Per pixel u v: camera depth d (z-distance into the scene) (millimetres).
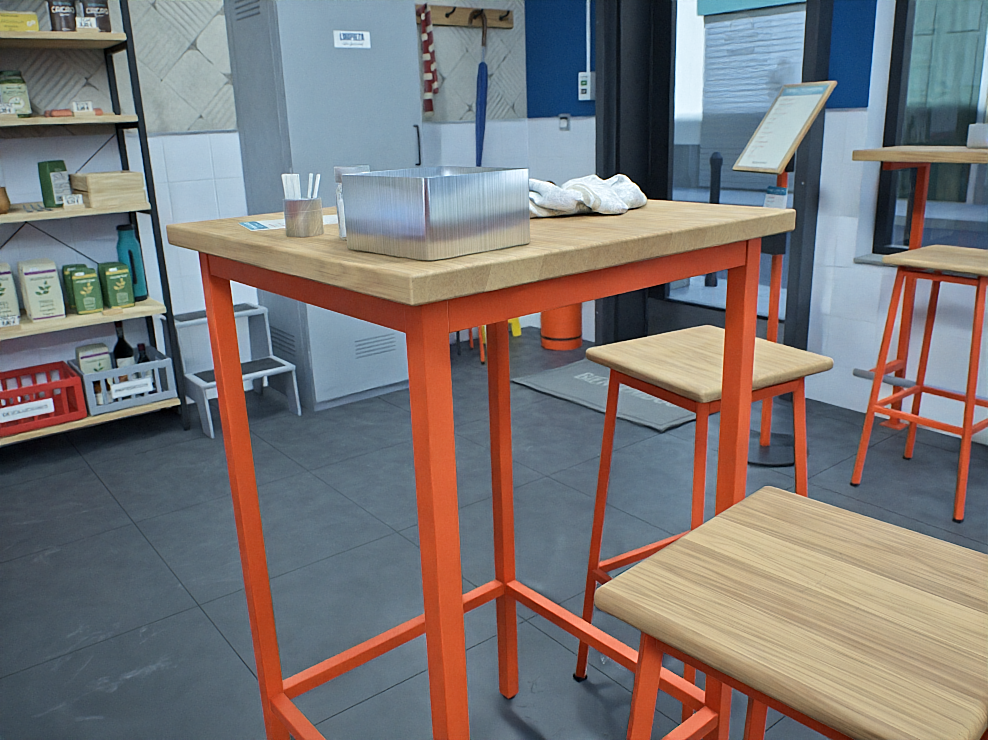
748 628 695
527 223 816
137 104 2966
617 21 3847
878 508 2487
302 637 1958
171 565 2303
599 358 1521
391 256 780
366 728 1654
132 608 2099
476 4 4147
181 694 1770
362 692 1760
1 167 3032
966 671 630
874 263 3103
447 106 4171
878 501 2531
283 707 1303
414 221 741
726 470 1147
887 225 3181
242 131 3498
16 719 1705
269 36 3109
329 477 2849
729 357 1102
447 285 709
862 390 3262
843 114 3089
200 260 1131
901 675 629
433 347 751
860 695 609
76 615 2075
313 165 3246
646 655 773
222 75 3455
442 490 793
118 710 1726
